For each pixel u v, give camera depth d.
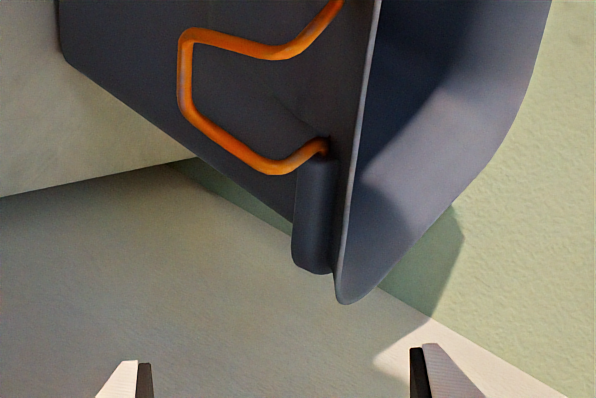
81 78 0.594
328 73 0.469
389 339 0.647
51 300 0.561
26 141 0.583
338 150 0.480
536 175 0.657
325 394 0.576
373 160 0.565
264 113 0.504
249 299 0.629
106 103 0.620
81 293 0.576
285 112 0.496
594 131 0.644
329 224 0.503
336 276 0.504
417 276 0.687
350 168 0.467
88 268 0.598
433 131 0.580
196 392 0.539
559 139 0.651
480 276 0.674
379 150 0.568
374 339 0.641
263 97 0.500
